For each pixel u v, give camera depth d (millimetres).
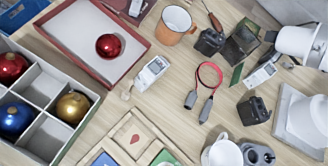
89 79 496
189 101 532
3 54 397
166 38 561
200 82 581
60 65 486
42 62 409
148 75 489
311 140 595
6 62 390
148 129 494
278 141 605
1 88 431
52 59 485
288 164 589
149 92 532
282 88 661
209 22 677
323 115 545
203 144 530
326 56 330
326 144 579
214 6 709
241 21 689
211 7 703
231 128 571
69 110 399
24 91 443
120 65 529
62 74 408
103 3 566
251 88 639
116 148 449
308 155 615
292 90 668
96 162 427
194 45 613
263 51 710
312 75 747
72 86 447
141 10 583
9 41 403
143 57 560
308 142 611
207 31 565
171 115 530
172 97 548
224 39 576
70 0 529
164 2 647
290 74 713
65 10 533
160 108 527
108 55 479
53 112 447
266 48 719
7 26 1014
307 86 720
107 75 510
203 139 535
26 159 406
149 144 483
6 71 390
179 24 606
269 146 590
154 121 511
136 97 518
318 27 341
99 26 548
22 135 370
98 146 439
